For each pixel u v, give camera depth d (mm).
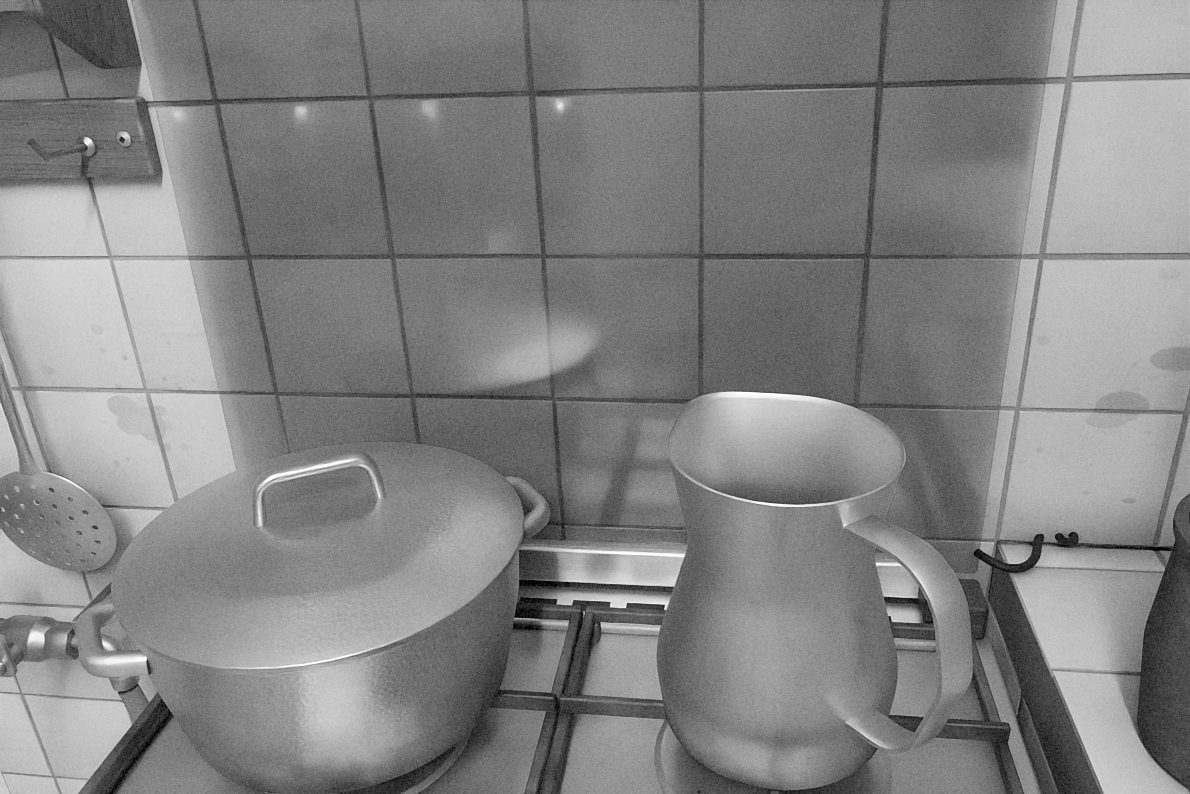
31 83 654
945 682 412
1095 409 649
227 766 505
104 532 766
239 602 476
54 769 956
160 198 677
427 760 522
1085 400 646
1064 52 558
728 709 487
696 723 504
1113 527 683
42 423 776
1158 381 634
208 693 466
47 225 699
